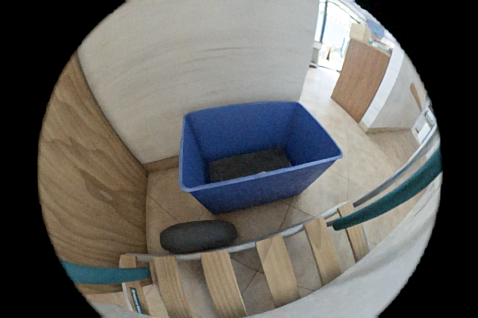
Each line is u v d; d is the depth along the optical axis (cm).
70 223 11.3
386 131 105.4
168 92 36.9
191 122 47.3
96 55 12.0
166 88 35.4
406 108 67.4
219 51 30.1
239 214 56.0
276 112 52.8
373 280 6.3
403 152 85.2
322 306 9.0
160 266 24.0
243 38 27.6
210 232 30.1
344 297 7.8
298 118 53.8
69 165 14.7
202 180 53.4
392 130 110.3
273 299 20.3
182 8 14.3
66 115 11.4
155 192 60.6
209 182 64.0
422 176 5.5
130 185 46.8
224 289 22.2
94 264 13.7
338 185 62.9
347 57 75.5
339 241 46.0
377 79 55.9
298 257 44.5
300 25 23.1
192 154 44.9
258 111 50.8
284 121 57.9
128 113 36.4
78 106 16.0
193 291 36.2
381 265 7.9
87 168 22.6
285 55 34.2
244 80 41.2
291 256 45.0
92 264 12.9
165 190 61.5
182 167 31.2
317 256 25.7
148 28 15.8
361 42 46.4
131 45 17.6
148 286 33.8
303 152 55.9
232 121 52.2
